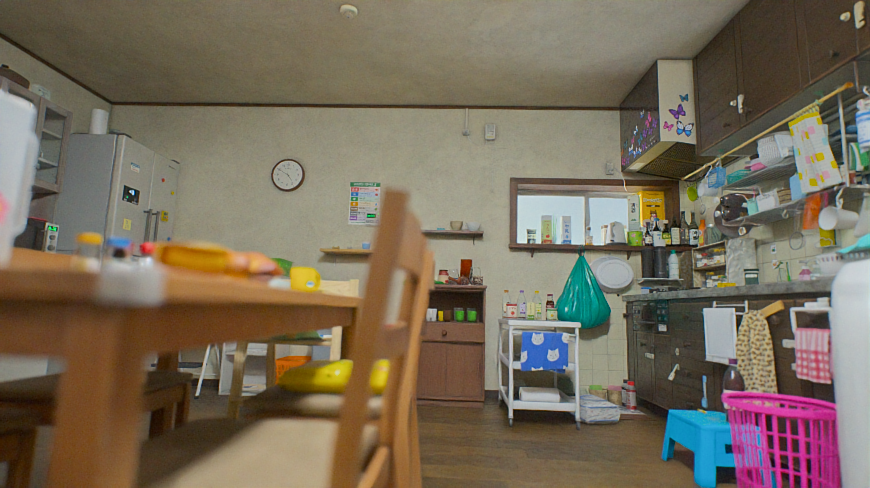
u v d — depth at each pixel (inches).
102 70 141.00
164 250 25.65
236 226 155.41
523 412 124.49
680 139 121.95
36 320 19.31
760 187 116.46
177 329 23.61
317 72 138.20
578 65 129.82
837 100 88.43
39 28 119.99
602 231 154.78
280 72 138.88
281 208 155.62
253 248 154.10
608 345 144.84
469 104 156.50
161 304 22.26
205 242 155.10
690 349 106.40
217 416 109.75
